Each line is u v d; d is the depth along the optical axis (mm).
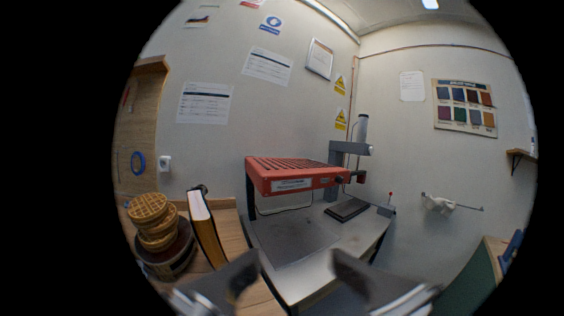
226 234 350
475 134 422
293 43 609
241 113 532
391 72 867
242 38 388
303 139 833
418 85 712
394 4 418
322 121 919
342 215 726
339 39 869
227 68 408
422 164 742
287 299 208
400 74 808
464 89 424
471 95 387
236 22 307
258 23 400
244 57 447
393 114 901
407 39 667
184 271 97
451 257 436
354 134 1192
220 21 233
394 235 852
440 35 405
